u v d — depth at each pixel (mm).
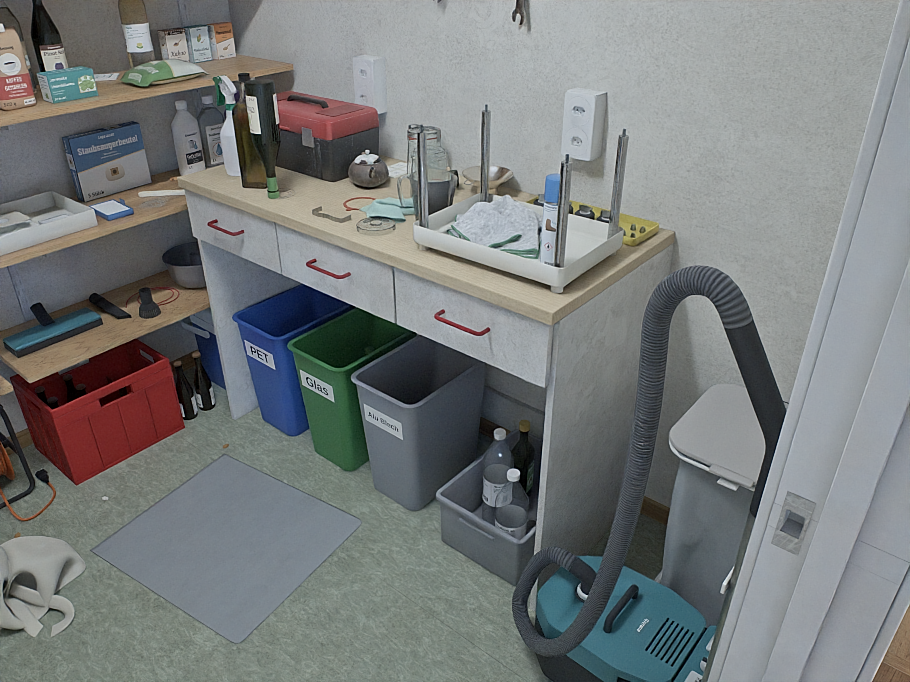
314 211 1874
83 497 2275
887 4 1330
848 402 607
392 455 2147
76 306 2438
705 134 1648
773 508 695
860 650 694
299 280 1966
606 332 1662
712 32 1550
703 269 917
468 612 1906
